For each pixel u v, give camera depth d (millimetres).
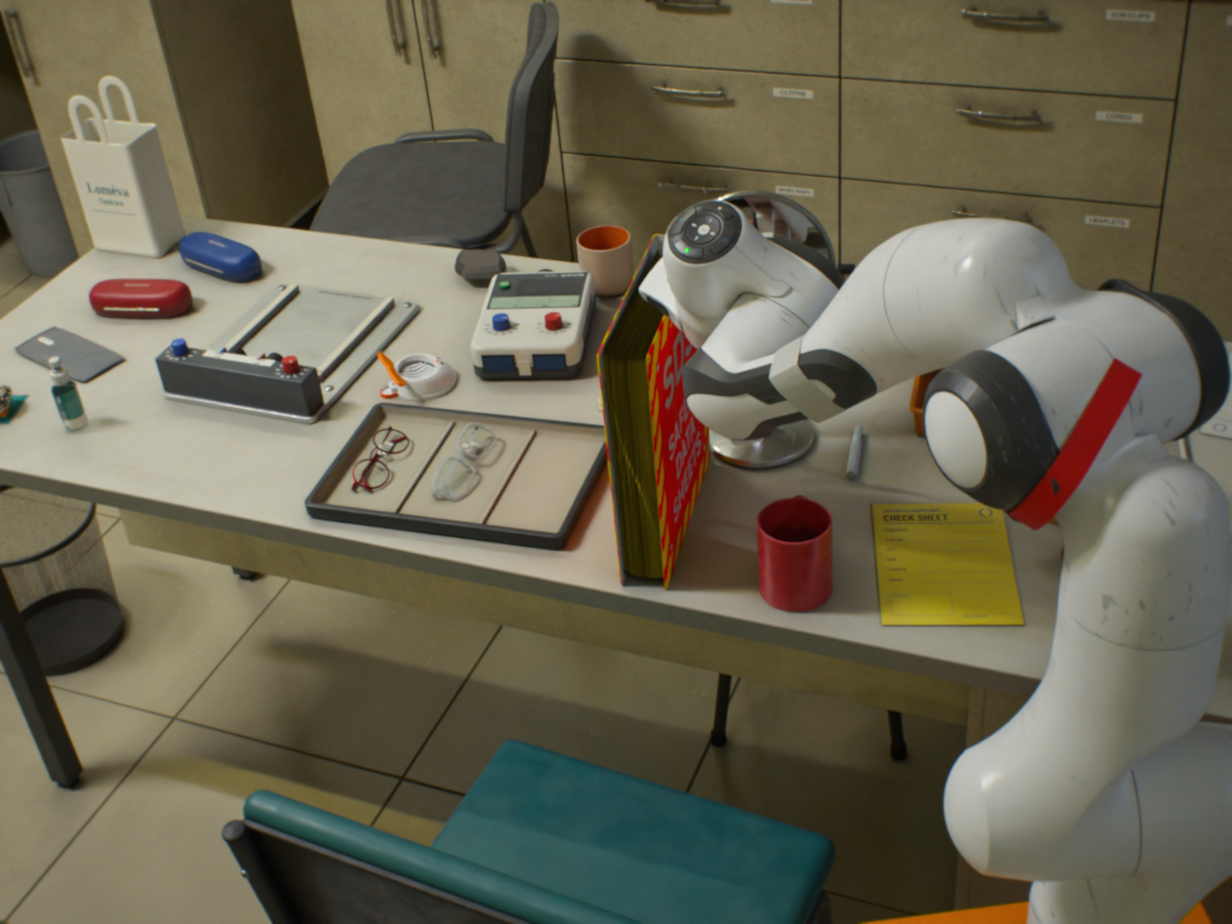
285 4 3872
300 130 4019
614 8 3285
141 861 2479
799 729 2574
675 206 3508
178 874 2450
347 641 2859
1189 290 3144
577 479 1923
